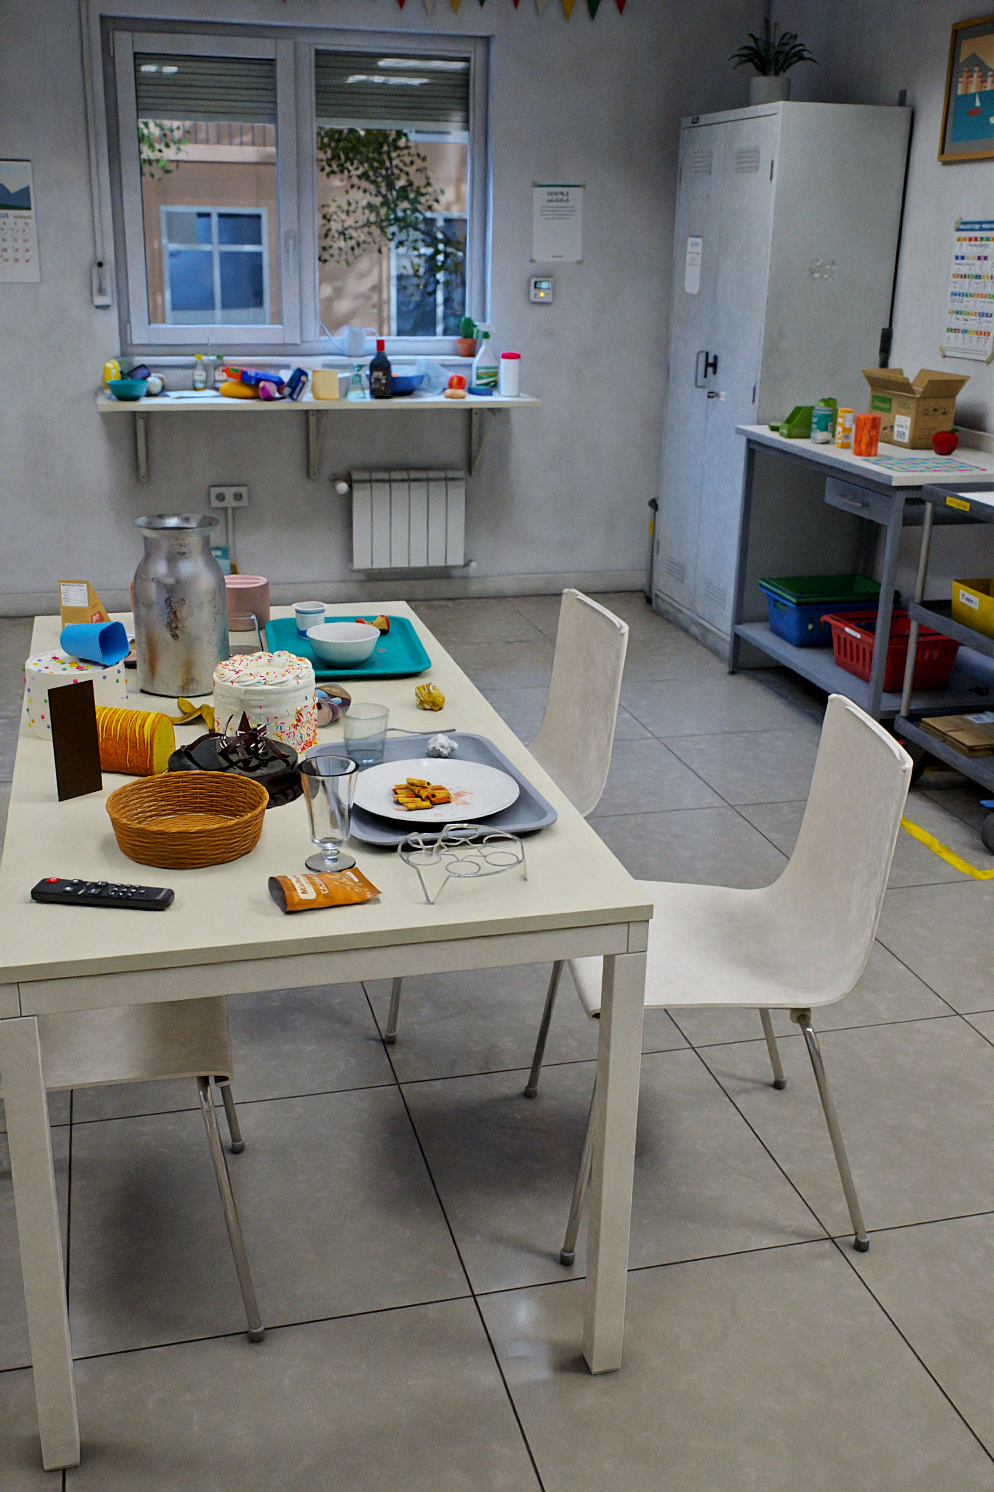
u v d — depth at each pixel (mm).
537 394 6211
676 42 5873
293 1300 2210
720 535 5525
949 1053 2918
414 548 6172
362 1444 1952
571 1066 2845
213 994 1727
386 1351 2114
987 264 4589
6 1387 2034
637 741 4664
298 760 2299
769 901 2576
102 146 5479
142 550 6014
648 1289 2249
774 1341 2149
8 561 5895
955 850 3887
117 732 2200
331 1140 2599
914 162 4961
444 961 1791
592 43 5794
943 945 3364
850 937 2352
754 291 5100
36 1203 1761
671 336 5865
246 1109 2684
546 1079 2800
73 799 2125
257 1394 2031
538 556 6455
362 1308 2197
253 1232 2357
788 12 5767
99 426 5810
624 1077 1918
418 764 2223
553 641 5775
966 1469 1933
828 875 2480
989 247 4573
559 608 6280
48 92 5374
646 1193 2474
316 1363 2089
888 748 2259
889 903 3570
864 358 5181
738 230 5193
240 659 2359
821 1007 3082
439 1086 2770
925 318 4960
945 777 4412
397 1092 2747
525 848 1991
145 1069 1987
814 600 4958
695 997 2214
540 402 5767
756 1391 2056
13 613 5954
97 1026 2128
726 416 5399
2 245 5501
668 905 2536
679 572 5941
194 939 1718
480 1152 2574
